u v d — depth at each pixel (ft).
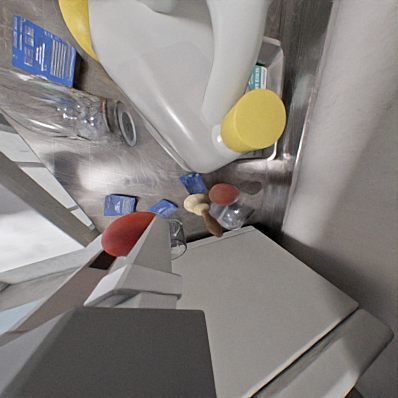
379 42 0.443
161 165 0.758
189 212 0.986
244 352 0.418
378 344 0.412
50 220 0.593
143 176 0.748
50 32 0.435
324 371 0.367
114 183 0.709
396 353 0.634
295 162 0.795
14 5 0.393
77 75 0.493
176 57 0.195
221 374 0.378
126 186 0.738
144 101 0.231
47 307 0.190
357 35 0.483
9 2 0.388
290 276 0.675
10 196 0.503
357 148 0.566
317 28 0.532
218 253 0.900
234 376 0.372
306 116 0.665
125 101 0.579
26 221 0.557
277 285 0.633
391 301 0.598
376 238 0.588
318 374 0.363
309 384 0.348
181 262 0.844
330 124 0.634
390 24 0.415
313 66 0.579
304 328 0.464
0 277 3.077
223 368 0.389
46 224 0.589
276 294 0.591
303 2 0.552
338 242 0.749
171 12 0.174
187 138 0.264
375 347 0.406
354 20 0.480
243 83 0.168
